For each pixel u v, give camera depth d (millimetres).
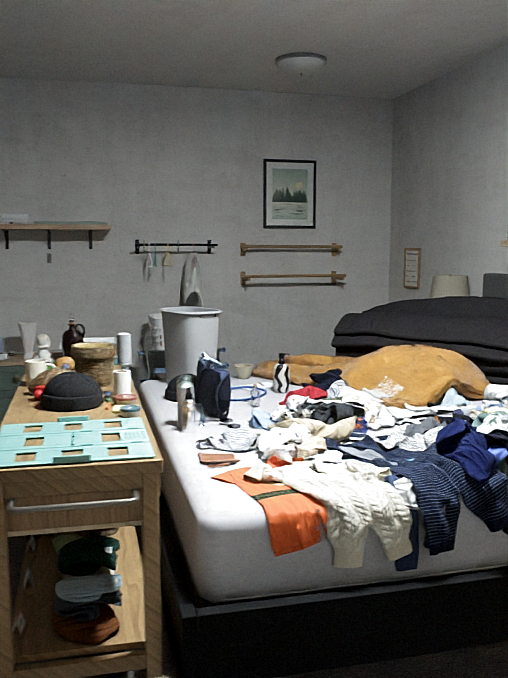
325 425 2356
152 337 4832
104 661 1718
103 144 4885
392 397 2957
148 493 1682
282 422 2448
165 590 2007
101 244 4969
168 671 2028
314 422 2389
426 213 4899
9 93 4696
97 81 4803
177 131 4996
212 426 2611
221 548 1738
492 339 3267
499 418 2469
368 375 3100
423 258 4963
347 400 2669
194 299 5181
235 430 2372
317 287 5400
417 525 1858
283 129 5179
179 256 5114
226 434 2352
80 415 2120
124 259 5021
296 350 5425
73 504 1577
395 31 3696
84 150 4860
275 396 3151
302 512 1784
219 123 5060
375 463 2029
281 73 4593
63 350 2911
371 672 2023
